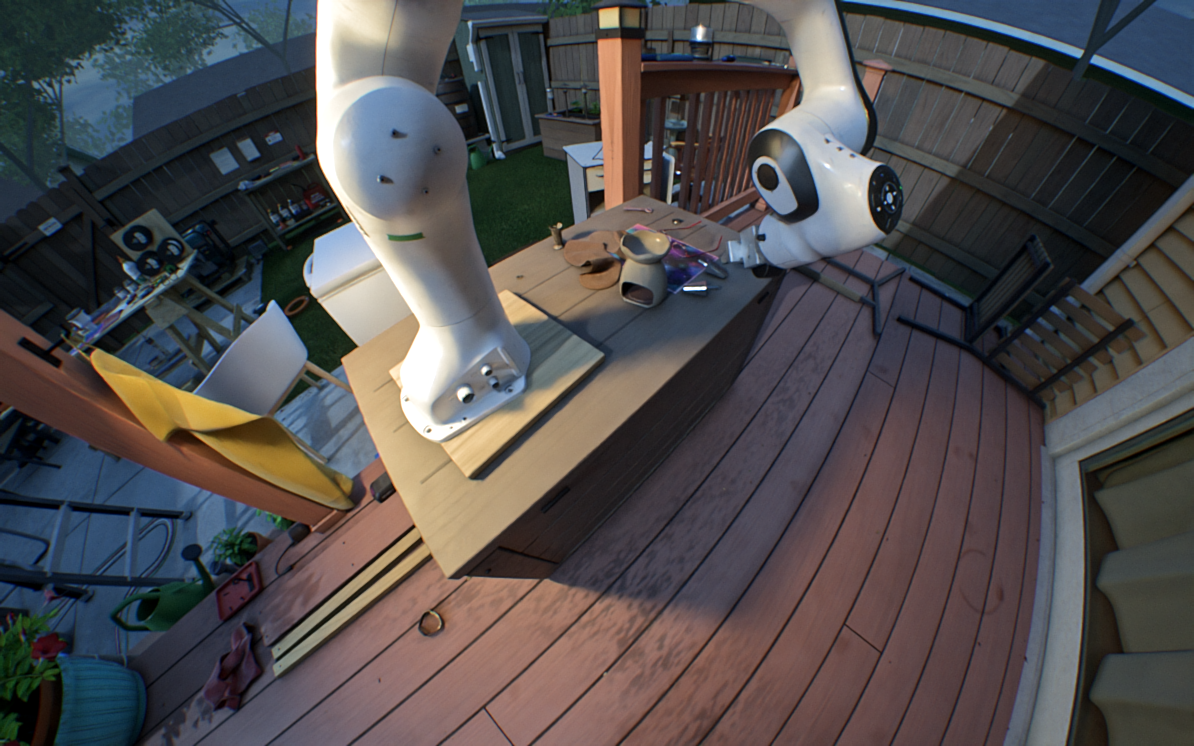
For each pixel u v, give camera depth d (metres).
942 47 1.297
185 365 1.873
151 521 1.069
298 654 0.566
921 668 0.542
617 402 0.462
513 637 0.674
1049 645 0.468
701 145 1.282
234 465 0.533
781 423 1.031
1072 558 0.554
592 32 3.040
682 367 0.500
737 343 0.758
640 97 0.846
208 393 0.809
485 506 0.371
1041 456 0.846
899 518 0.797
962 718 0.442
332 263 1.019
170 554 0.983
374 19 0.146
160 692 0.424
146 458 0.359
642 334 0.544
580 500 0.532
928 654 0.559
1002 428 0.943
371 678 0.581
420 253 0.259
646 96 0.858
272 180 2.704
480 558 0.350
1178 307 0.458
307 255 2.793
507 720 0.553
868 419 1.019
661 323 0.559
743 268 0.662
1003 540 0.696
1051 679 0.405
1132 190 0.885
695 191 1.469
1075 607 0.464
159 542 1.008
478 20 2.745
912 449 0.934
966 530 0.739
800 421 1.033
